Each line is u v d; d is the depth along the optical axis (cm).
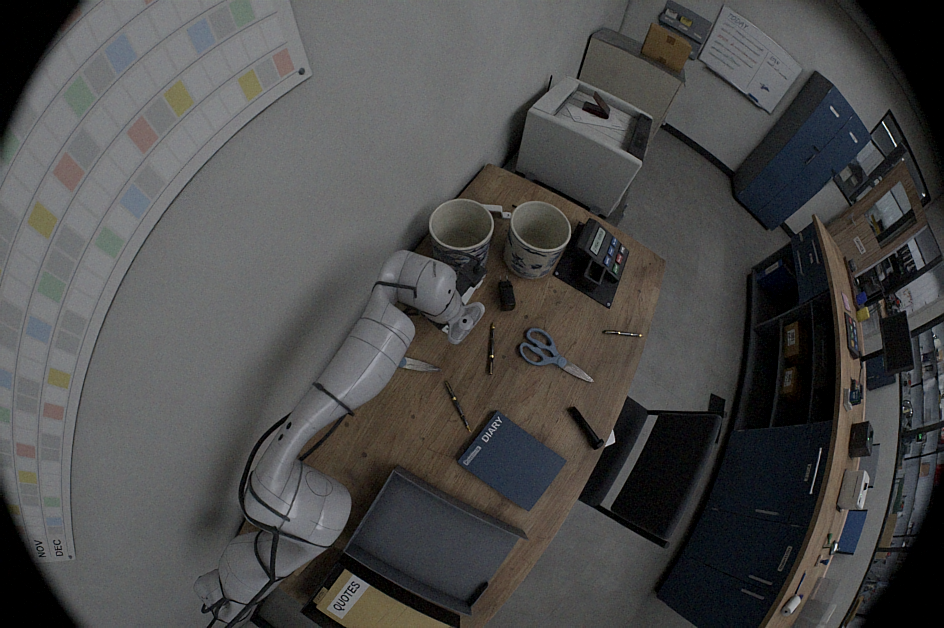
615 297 75.1
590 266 75.6
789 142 108.1
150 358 20.4
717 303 160.1
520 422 63.8
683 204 189.8
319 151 33.1
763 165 149.7
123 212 11.7
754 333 143.0
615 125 84.4
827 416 65.5
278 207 32.3
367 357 28.8
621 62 107.1
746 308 160.3
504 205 83.9
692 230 180.7
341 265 53.7
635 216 180.0
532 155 94.3
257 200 28.3
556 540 113.4
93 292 10.6
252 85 17.6
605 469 84.2
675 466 60.2
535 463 59.0
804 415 94.2
